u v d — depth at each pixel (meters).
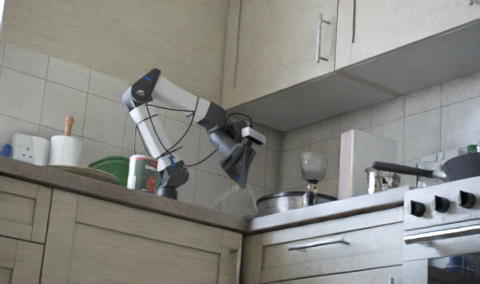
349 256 2.513
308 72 3.263
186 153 3.482
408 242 2.216
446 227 2.216
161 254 2.654
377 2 3.093
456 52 2.960
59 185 2.476
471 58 2.994
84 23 3.339
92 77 3.307
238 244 2.761
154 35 3.509
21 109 3.123
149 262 2.626
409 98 3.289
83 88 3.277
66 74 3.249
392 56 3.022
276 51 3.445
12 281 2.372
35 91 3.166
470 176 2.255
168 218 2.682
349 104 3.443
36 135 3.137
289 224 2.691
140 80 2.920
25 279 2.394
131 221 2.608
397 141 3.283
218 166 3.557
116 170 3.032
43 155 3.009
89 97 3.285
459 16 2.794
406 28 2.949
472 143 3.031
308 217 2.626
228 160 2.976
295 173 3.656
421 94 3.250
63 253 2.469
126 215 2.602
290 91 3.365
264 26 3.540
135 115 2.934
